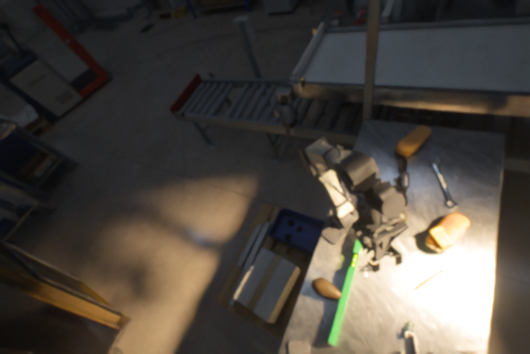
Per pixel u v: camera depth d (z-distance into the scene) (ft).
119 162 10.163
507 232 5.031
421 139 3.582
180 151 9.375
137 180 9.252
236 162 8.233
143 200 8.614
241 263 5.743
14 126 8.917
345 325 2.872
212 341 5.625
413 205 3.329
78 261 8.059
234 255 6.545
